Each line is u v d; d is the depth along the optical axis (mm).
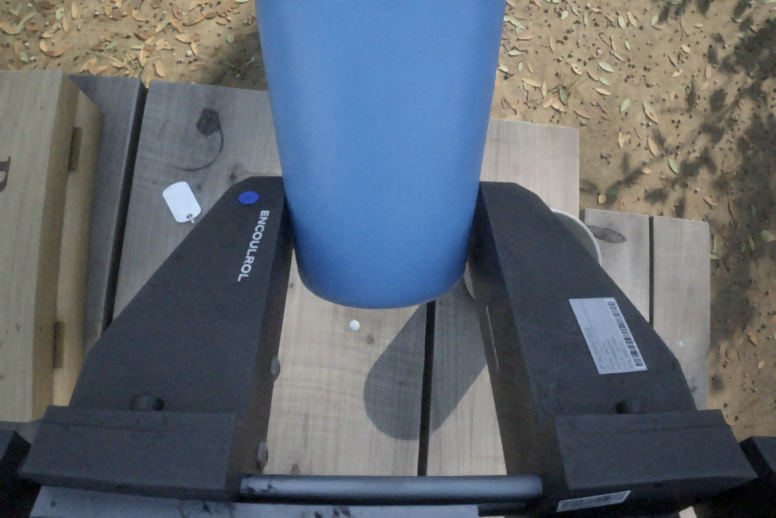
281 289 128
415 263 122
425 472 440
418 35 101
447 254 126
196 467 76
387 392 443
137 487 75
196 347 98
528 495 86
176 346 98
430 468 437
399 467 435
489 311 124
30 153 352
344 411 436
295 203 124
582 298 110
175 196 446
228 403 90
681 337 799
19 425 404
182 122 458
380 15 99
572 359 99
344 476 87
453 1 100
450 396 448
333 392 438
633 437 81
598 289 112
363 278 123
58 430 78
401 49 102
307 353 440
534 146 492
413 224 118
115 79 457
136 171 447
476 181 125
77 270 409
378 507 79
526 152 490
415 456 437
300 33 101
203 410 89
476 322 461
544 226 125
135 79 459
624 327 104
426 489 85
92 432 78
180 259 114
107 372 93
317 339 443
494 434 447
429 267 124
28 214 346
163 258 439
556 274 114
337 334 445
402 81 104
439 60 104
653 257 815
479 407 450
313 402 435
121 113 453
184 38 1238
